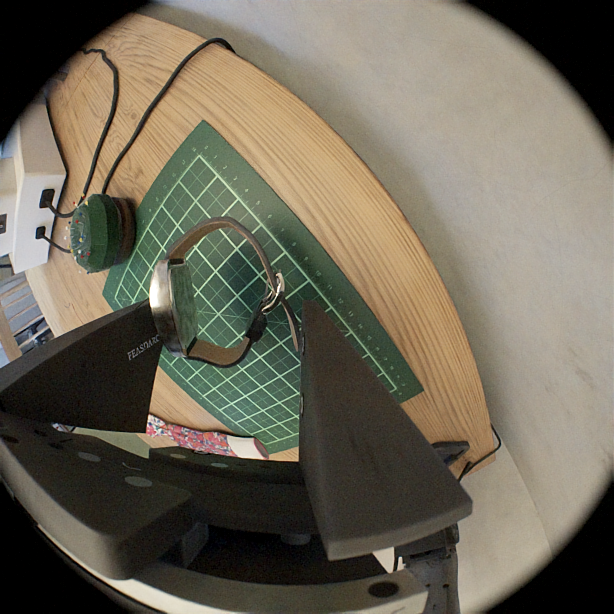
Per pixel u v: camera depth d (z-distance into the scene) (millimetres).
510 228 70
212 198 127
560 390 68
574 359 51
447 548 102
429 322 150
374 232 129
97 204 96
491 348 183
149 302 82
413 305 146
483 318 170
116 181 123
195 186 123
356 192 120
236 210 129
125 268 156
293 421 206
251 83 90
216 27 74
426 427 200
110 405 52
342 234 132
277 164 117
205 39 64
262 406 201
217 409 215
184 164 116
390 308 149
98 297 179
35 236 113
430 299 142
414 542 129
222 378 192
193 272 151
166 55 66
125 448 482
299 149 112
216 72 83
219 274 149
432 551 111
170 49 63
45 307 216
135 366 70
